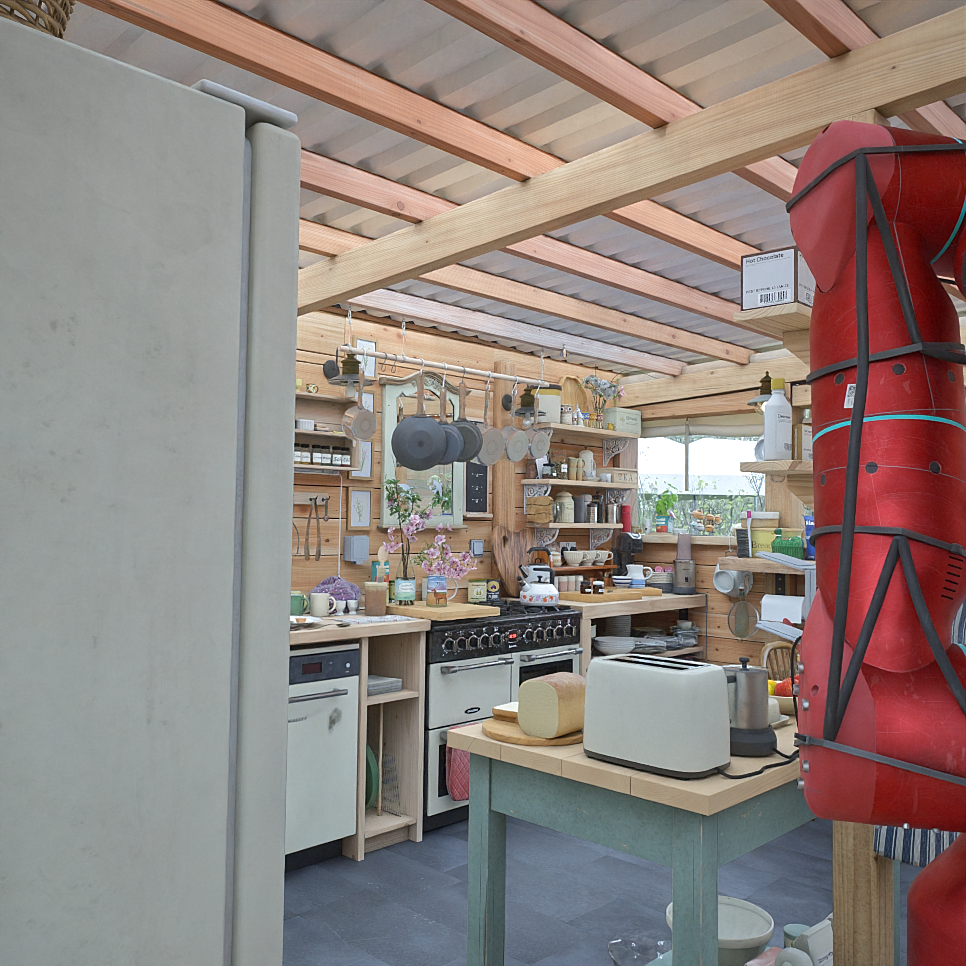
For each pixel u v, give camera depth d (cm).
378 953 282.1
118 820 74.1
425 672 386.7
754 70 217.6
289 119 87.1
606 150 235.0
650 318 455.0
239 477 83.9
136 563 75.5
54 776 70.6
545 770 180.8
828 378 66.0
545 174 249.3
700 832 160.3
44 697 70.1
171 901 77.2
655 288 375.1
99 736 73.1
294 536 409.2
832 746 55.4
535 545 514.4
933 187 65.1
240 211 83.1
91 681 72.7
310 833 342.2
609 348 500.5
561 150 259.0
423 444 399.0
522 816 190.2
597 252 347.6
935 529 59.5
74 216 72.4
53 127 71.4
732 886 338.0
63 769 71.0
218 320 81.3
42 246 70.6
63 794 71.0
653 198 294.9
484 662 406.0
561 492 524.8
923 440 61.2
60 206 71.7
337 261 314.6
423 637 383.7
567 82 220.4
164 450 77.5
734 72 220.4
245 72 212.8
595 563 544.6
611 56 205.5
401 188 277.5
